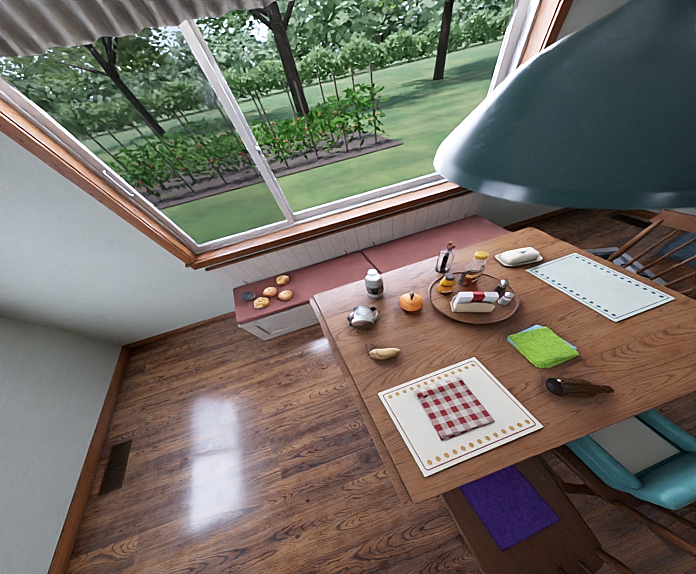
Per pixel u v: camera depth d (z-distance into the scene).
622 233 2.096
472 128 0.294
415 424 0.745
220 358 1.853
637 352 0.791
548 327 0.902
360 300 1.153
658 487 0.636
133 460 1.432
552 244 1.210
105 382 1.745
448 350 0.902
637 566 0.886
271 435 1.406
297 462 1.290
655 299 0.907
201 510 1.212
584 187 0.221
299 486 1.216
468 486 0.822
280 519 1.139
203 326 2.127
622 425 0.804
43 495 1.195
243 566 1.050
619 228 2.146
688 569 0.864
